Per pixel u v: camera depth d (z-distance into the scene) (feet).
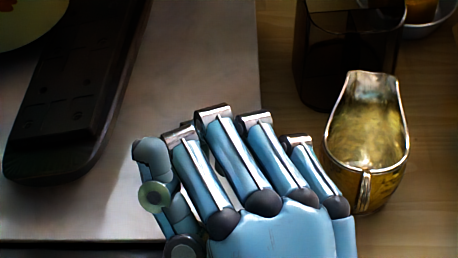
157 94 2.449
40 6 2.436
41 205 2.188
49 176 2.095
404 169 2.238
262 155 1.561
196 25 2.643
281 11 2.919
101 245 2.189
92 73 2.268
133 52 2.342
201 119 1.569
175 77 2.494
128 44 2.360
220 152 1.540
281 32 2.849
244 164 1.500
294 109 2.621
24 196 2.207
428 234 2.319
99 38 2.374
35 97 2.276
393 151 2.374
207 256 1.481
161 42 2.592
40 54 2.557
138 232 2.137
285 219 1.454
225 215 1.439
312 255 1.468
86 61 2.322
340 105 2.294
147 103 2.426
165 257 1.496
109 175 2.255
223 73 2.506
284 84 2.690
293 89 2.676
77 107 2.190
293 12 2.916
